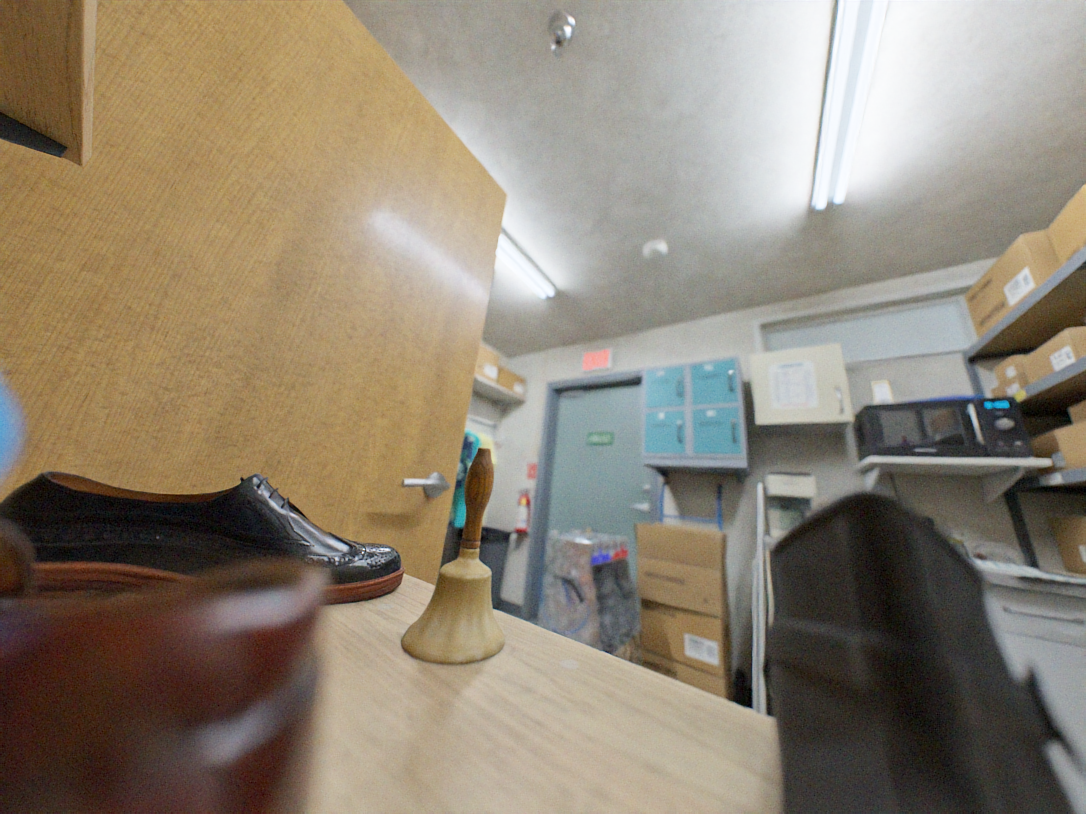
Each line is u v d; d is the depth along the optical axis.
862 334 2.043
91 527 0.239
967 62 1.036
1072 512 1.375
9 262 0.381
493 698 0.193
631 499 2.573
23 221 0.391
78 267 0.419
